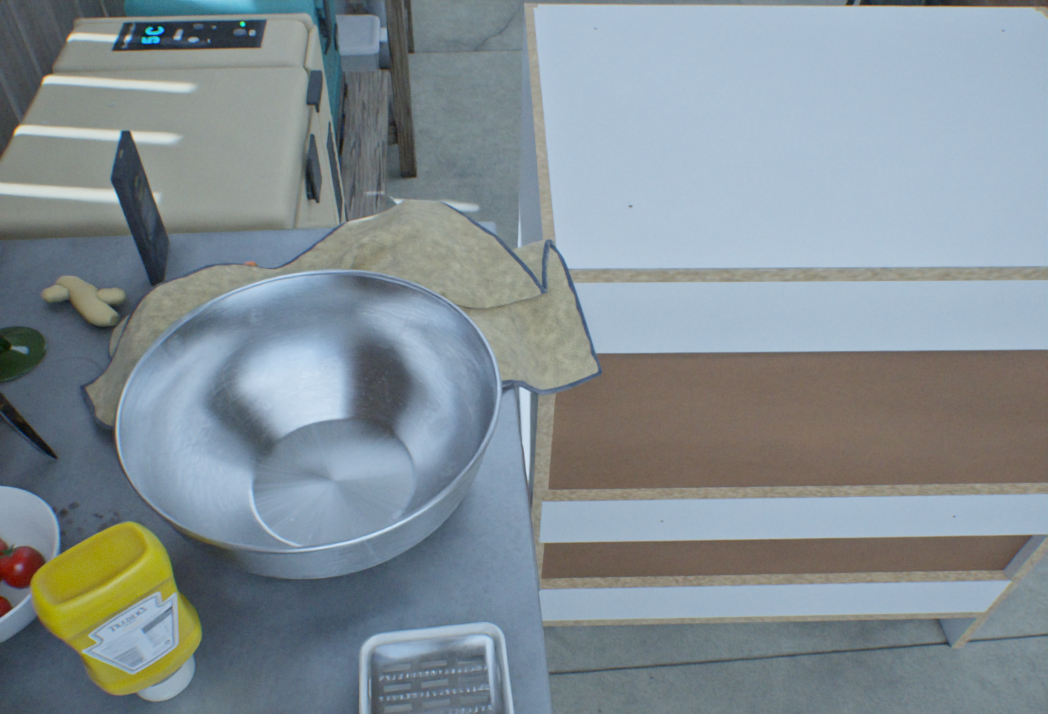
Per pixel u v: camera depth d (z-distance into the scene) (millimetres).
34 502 624
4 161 1061
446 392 723
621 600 1363
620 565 1321
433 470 700
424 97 2761
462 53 2962
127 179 786
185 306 759
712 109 1066
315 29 1355
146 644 536
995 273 880
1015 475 1178
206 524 642
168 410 673
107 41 1271
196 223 1002
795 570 1349
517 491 708
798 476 1164
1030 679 1495
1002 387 1042
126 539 505
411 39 2916
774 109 1069
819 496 1170
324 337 748
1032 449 1136
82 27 1299
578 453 1111
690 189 952
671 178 965
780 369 1005
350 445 732
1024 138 1036
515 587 649
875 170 984
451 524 686
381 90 2008
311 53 1302
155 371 657
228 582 647
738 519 1202
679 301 895
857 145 1018
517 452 735
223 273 803
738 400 1044
